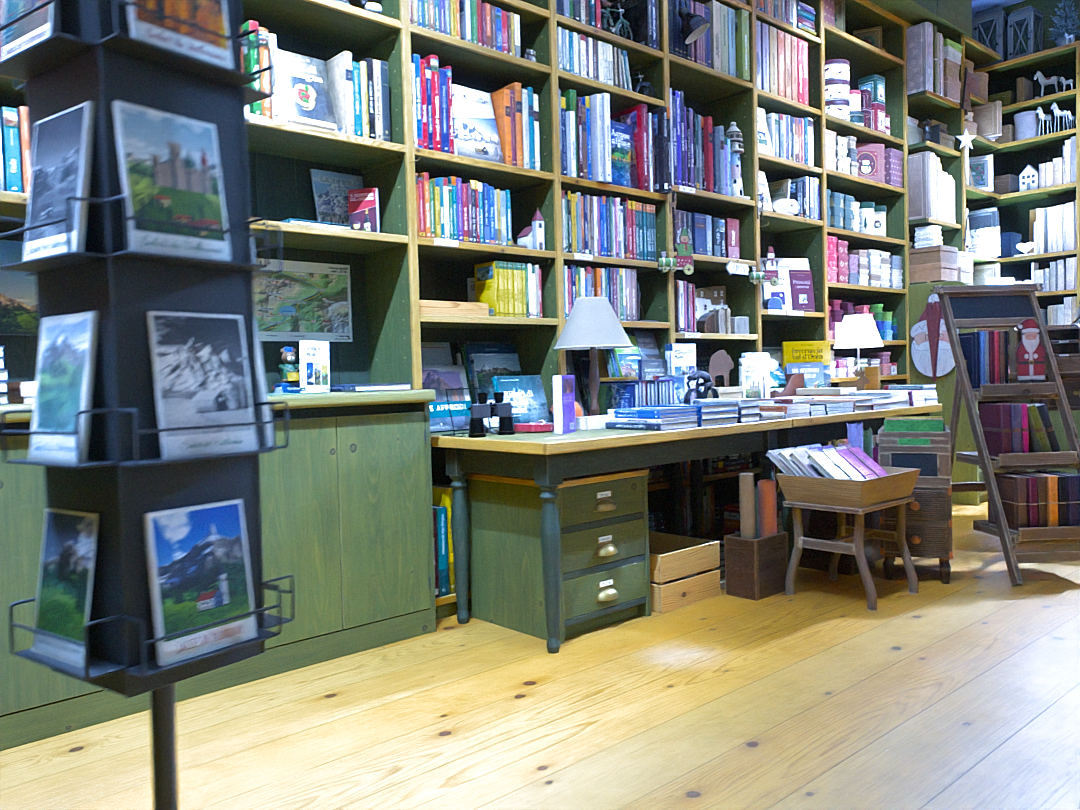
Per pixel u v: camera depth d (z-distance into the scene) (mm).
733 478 4359
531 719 2077
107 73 825
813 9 4611
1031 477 3290
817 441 3576
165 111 871
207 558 887
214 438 888
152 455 856
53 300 896
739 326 4152
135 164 832
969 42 5563
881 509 3327
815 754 1852
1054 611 2874
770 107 4451
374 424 2661
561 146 3347
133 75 845
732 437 3174
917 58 5236
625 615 2903
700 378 3479
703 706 2129
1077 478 3282
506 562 2822
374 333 3040
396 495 2715
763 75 4272
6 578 2008
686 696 2197
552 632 2559
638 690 2246
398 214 2895
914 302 5263
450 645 2669
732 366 3967
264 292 2812
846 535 3164
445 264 3303
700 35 3839
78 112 835
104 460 848
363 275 3062
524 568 2755
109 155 825
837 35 4753
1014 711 2060
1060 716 2027
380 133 2806
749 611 2953
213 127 908
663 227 3772
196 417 875
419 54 3063
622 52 3581
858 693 2190
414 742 1967
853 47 4938
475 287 3214
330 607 2561
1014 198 5935
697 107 4359
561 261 3317
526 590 2752
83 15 837
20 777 1868
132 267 841
